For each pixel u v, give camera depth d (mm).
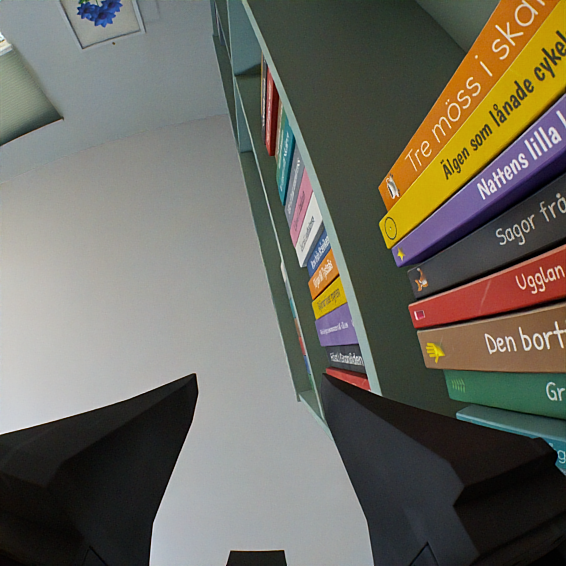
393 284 196
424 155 115
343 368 329
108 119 1422
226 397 1279
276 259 835
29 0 596
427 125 106
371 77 251
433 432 53
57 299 1325
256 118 577
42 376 1213
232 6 430
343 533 1126
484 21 237
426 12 317
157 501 67
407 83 255
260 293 1415
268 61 263
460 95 83
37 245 1390
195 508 1121
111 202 1486
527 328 74
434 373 182
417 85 255
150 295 1373
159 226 1468
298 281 492
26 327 1268
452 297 109
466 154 84
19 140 1253
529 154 58
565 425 63
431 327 136
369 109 238
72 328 1296
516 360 79
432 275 135
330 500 1175
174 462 82
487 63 66
